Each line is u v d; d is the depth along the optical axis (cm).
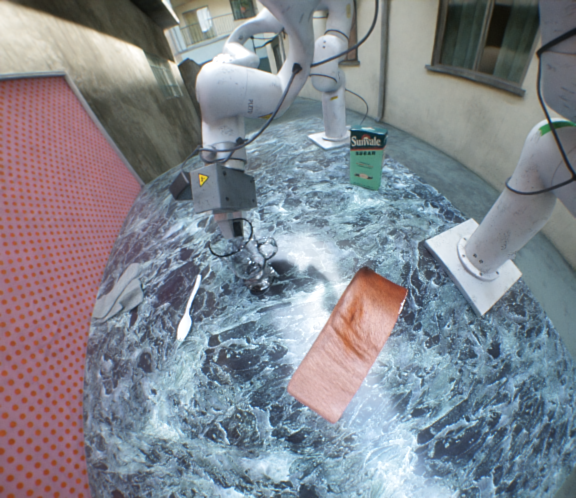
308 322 32.6
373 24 10.7
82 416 19.8
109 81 58.1
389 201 47.3
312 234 43.4
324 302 34.3
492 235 24.6
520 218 18.4
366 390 25.4
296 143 75.5
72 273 33.4
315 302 34.5
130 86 85.7
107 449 16.9
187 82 269.4
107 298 39.1
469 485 12.8
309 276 37.6
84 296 36.6
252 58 34.7
